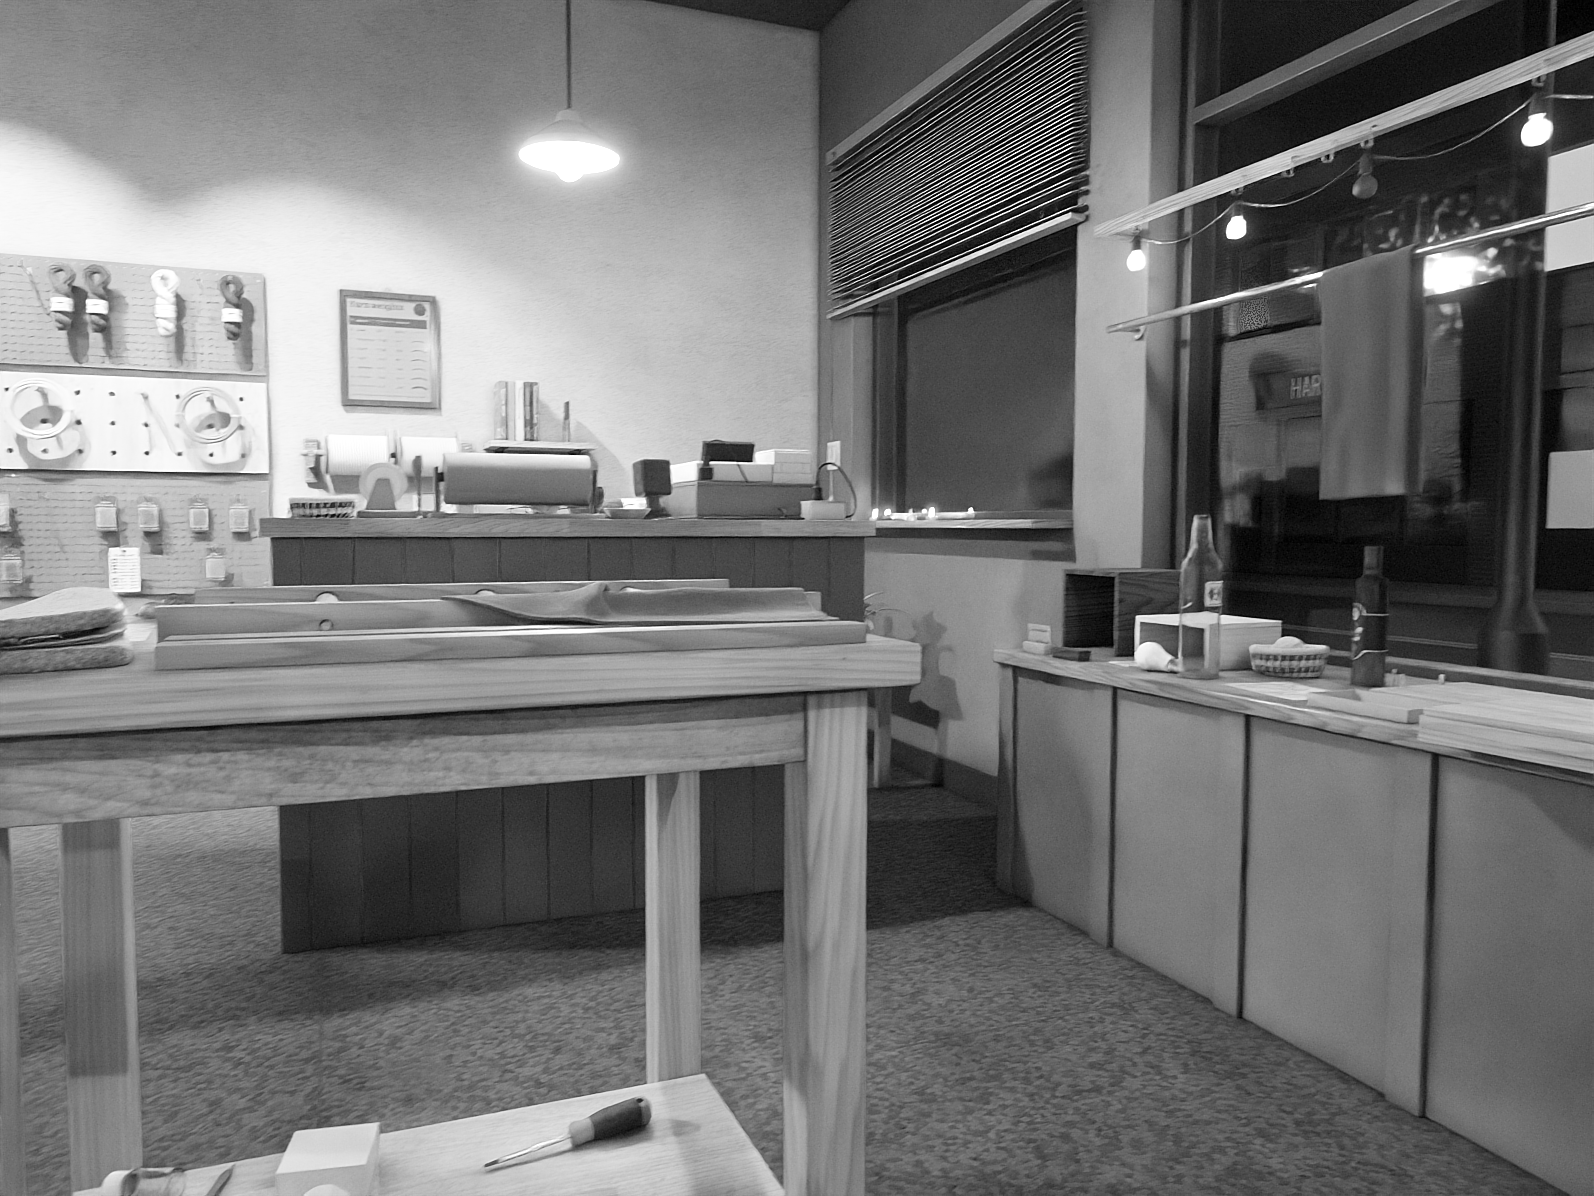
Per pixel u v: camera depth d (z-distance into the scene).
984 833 3.358
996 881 2.854
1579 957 1.526
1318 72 2.565
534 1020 2.083
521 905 2.586
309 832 2.422
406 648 0.891
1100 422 3.126
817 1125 1.052
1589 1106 1.518
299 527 2.347
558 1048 1.972
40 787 0.807
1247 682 2.242
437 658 0.900
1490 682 2.183
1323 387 2.323
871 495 4.663
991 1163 1.620
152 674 0.807
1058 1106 1.779
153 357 3.949
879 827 3.422
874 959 2.380
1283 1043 1.998
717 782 2.749
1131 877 2.386
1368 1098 1.807
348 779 0.885
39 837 3.289
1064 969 2.329
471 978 2.275
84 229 3.868
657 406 4.659
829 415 4.815
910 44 4.086
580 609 1.022
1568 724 1.496
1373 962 1.831
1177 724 2.245
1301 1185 1.568
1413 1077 1.753
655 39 4.568
